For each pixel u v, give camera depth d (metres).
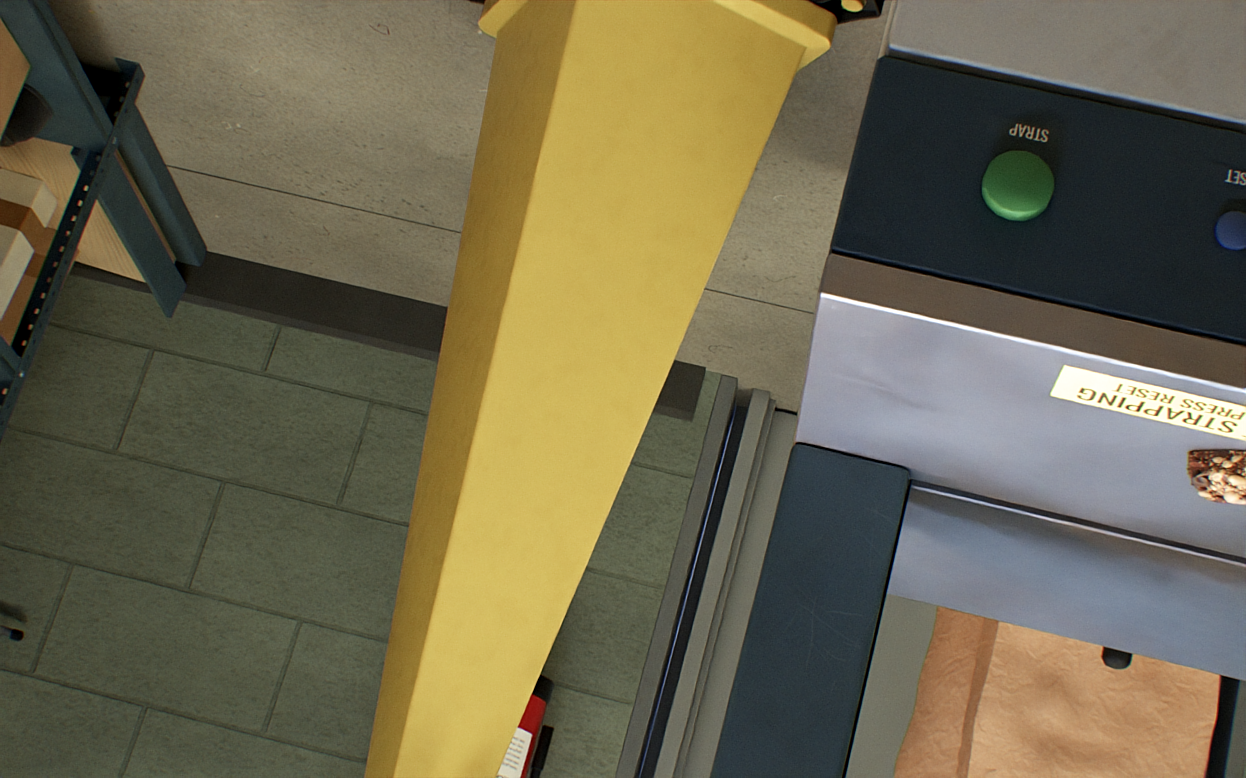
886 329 1.228
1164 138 1.240
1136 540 1.459
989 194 1.216
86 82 2.862
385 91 2.910
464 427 2.037
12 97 2.760
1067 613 1.655
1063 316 1.199
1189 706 2.066
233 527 3.500
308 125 3.081
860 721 3.450
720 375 3.583
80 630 3.440
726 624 3.516
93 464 3.548
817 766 1.360
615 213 2.092
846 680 1.381
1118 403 1.240
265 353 3.617
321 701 3.387
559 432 2.037
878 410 1.353
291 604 3.449
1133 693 2.048
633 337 2.082
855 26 2.434
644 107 2.121
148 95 3.129
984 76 1.272
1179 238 1.215
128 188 3.255
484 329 2.070
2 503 3.525
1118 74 1.256
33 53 2.761
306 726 3.373
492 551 1.993
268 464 3.541
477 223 2.202
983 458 1.384
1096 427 1.284
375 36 2.766
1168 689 2.063
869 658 1.413
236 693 3.395
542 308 2.047
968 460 1.395
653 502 3.500
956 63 1.266
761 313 3.294
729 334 3.410
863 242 1.219
